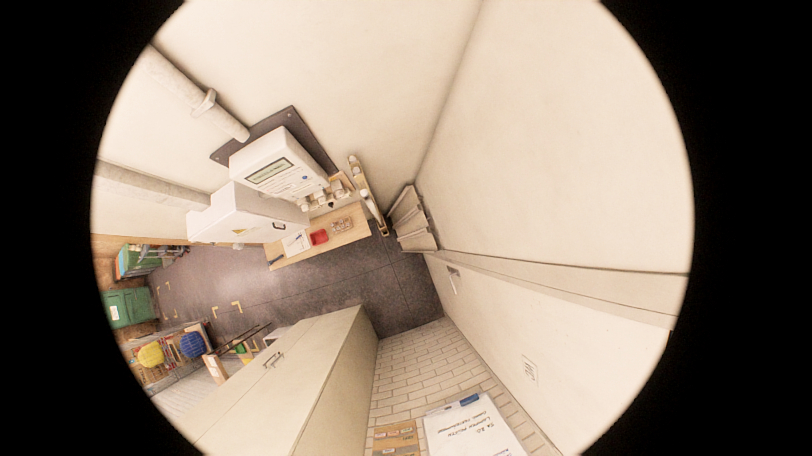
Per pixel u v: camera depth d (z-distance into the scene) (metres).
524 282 0.365
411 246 1.595
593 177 0.145
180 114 0.141
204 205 0.354
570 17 0.061
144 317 1.273
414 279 1.959
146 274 1.763
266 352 1.026
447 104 0.432
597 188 0.144
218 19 0.068
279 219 0.603
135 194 0.145
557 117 0.166
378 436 0.550
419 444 0.467
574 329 0.210
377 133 0.499
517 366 0.457
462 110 0.384
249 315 1.846
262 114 0.259
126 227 0.191
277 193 0.455
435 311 1.907
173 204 0.261
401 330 1.873
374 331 1.843
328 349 0.969
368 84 0.304
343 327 1.309
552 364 0.269
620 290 0.116
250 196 0.457
